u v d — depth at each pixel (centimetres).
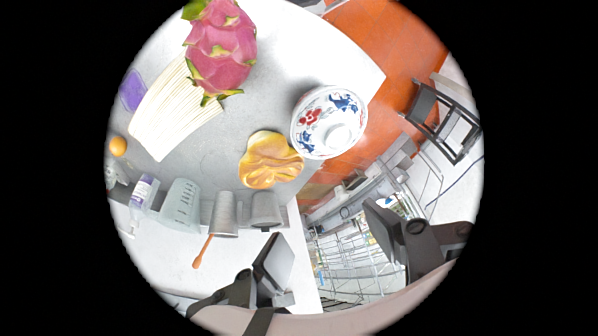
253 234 35.7
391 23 41.1
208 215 31.6
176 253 18.5
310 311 20.4
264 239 36.0
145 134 12.5
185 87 10.9
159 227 19.8
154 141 14.2
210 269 21.2
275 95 16.6
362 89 17.6
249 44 6.6
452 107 47.0
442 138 81.8
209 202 34.7
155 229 18.5
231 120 17.9
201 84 8.2
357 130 14.7
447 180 135.3
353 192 242.8
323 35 10.6
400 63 72.3
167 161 19.5
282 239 8.1
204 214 31.1
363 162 198.4
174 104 11.8
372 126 137.0
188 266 18.1
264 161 20.4
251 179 23.1
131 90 6.2
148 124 11.6
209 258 23.4
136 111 8.7
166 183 24.6
